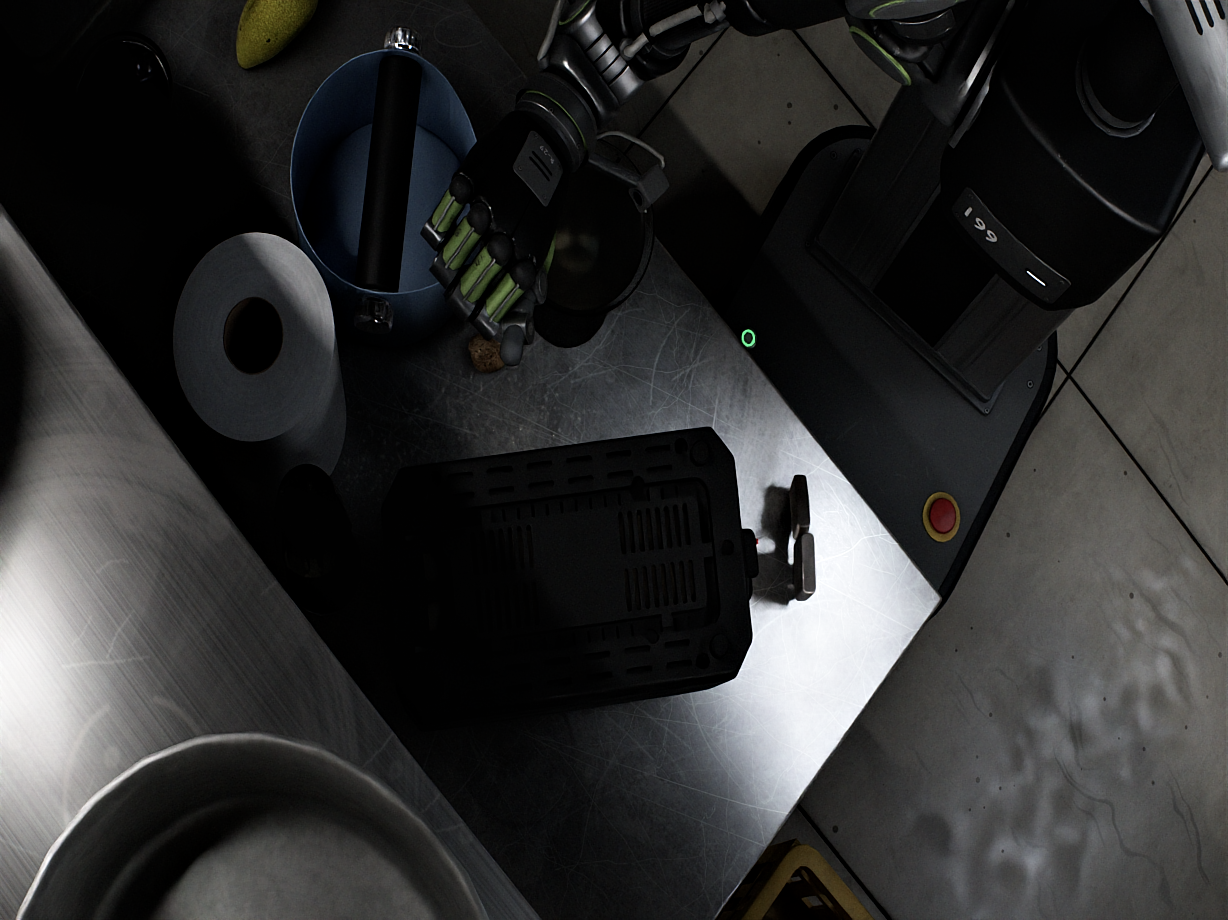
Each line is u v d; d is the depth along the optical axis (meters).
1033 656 2.584
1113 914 2.555
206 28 1.659
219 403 1.390
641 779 1.632
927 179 2.023
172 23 1.655
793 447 1.689
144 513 0.862
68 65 1.583
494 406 1.655
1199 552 2.640
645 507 1.488
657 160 2.595
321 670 0.865
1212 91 1.144
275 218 1.647
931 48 1.418
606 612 1.473
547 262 1.392
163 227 1.631
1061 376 2.642
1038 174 1.436
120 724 0.848
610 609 1.474
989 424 2.358
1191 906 2.573
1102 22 1.371
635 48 1.371
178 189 1.637
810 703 1.663
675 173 2.596
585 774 1.626
